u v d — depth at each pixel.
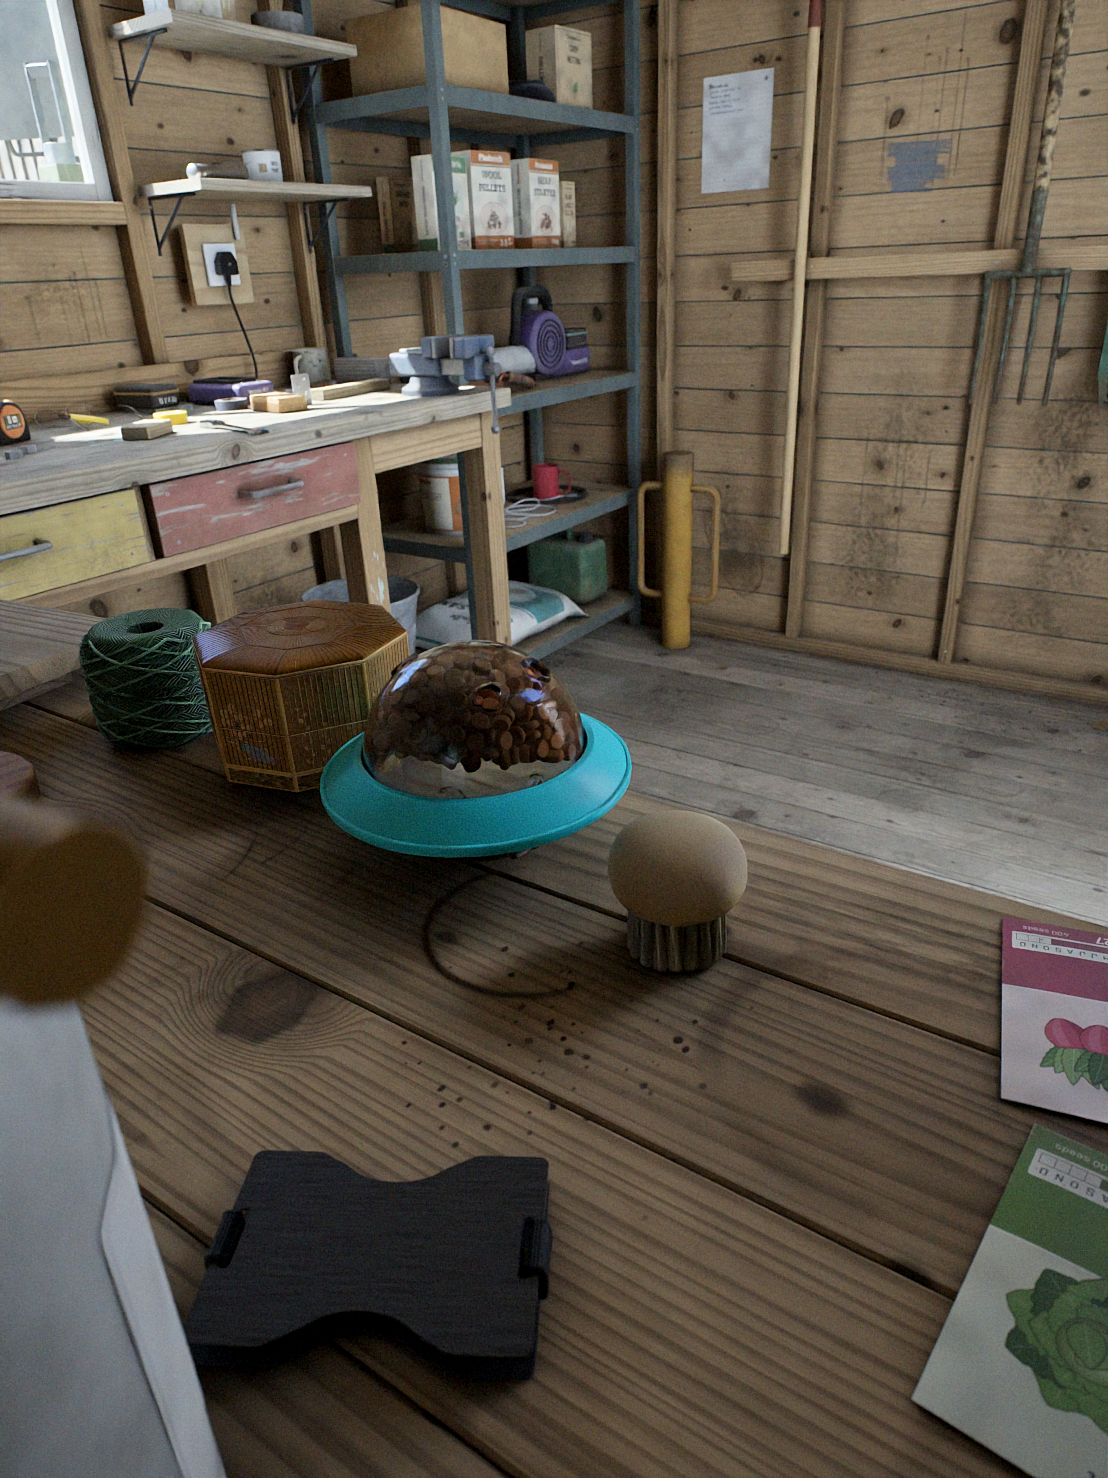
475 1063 0.365
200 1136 0.336
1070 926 0.421
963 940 0.415
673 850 0.383
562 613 3.008
